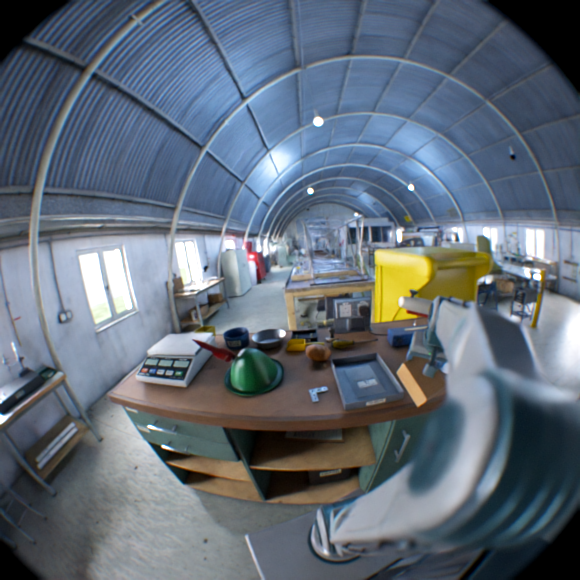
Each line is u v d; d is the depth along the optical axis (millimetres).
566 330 1055
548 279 1619
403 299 747
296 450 773
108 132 1177
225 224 5406
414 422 511
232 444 649
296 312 4288
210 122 2432
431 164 5593
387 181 9498
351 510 177
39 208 832
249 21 867
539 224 2539
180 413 580
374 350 809
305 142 5598
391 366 678
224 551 531
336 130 5237
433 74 1685
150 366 781
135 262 2860
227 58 1359
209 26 733
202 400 641
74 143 901
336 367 740
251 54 1501
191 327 4175
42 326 1105
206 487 906
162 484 950
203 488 896
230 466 839
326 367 757
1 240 669
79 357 1690
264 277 8878
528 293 1739
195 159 2893
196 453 694
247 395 651
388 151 6385
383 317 1663
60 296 1489
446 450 53
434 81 1882
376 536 74
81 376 1660
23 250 977
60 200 1085
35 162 618
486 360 81
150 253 3238
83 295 1857
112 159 1471
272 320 4018
